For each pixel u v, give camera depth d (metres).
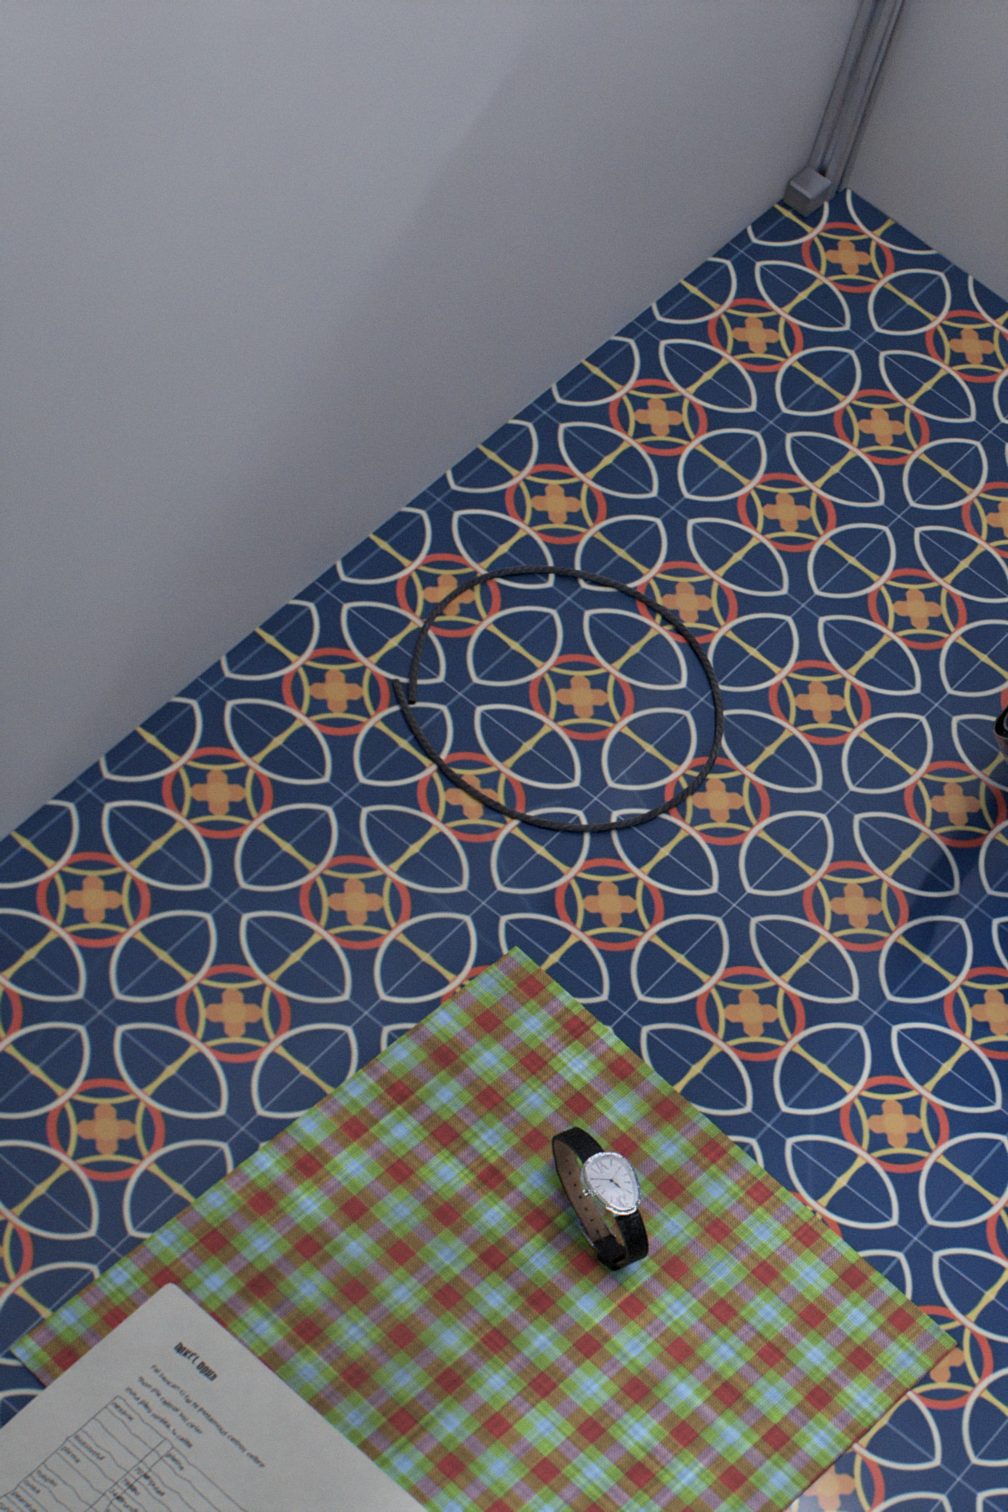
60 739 1.838
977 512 2.147
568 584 2.040
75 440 1.645
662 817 1.968
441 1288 1.775
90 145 1.488
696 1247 1.824
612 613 2.036
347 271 1.781
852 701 2.045
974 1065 1.930
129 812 1.883
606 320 2.125
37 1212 1.743
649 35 1.912
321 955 1.865
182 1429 1.697
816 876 1.972
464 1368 1.754
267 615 1.970
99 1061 1.798
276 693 1.948
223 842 1.888
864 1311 1.828
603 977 1.902
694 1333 1.797
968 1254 1.865
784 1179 1.862
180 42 1.498
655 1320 1.796
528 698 1.989
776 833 1.981
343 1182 1.794
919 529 2.128
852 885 1.975
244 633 1.958
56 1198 1.750
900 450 2.158
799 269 2.220
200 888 1.869
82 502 1.691
